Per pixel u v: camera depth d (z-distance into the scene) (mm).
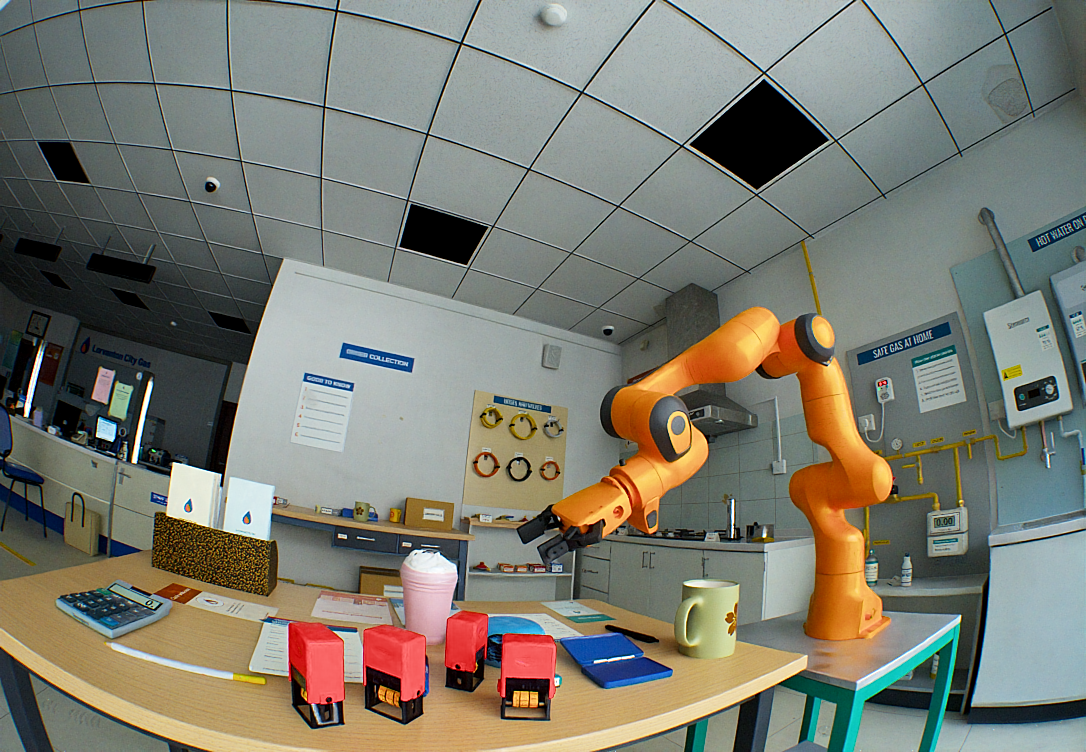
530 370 3849
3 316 2477
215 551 549
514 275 3245
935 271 1659
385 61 1438
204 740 156
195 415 5233
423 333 3440
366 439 2988
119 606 246
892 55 1097
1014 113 1004
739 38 1269
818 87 1400
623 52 1427
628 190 2277
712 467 2954
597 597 2892
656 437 649
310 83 1477
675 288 3278
